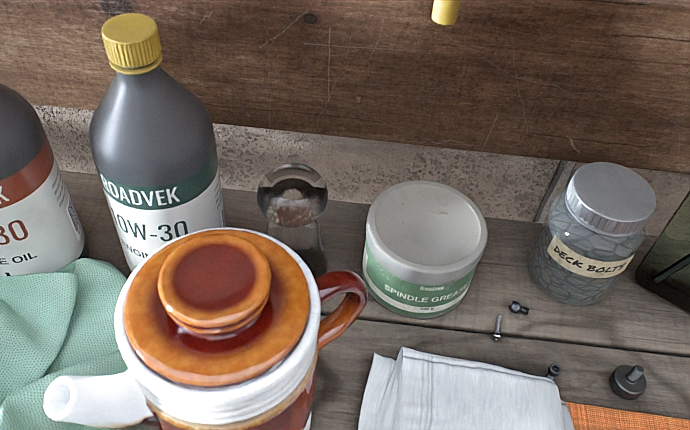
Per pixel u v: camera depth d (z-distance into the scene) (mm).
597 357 523
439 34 500
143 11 511
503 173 680
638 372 484
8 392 467
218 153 702
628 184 500
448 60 517
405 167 688
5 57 561
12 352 473
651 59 498
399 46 512
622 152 571
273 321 347
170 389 327
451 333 531
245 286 337
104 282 524
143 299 352
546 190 693
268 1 493
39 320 501
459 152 664
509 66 516
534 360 518
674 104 527
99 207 601
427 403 465
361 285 432
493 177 686
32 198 455
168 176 428
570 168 656
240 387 329
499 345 525
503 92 535
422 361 487
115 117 411
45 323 498
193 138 429
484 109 551
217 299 331
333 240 589
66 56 553
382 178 704
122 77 401
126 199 443
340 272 425
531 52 504
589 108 539
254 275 342
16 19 530
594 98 531
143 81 402
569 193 502
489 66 517
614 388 500
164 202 444
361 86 545
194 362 329
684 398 503
